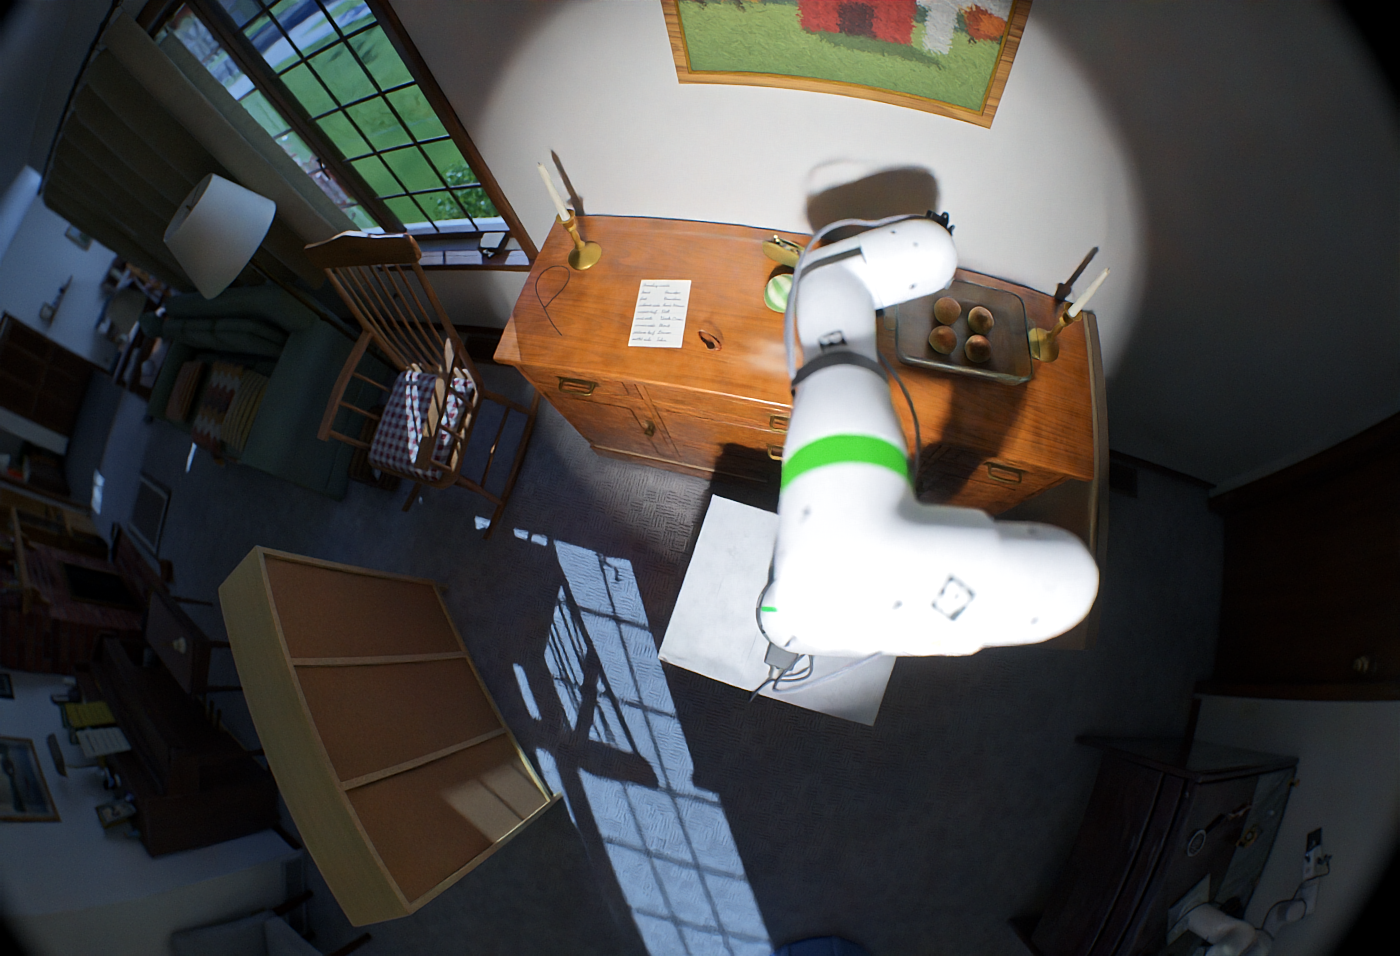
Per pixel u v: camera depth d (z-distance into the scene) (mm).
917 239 530
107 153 734
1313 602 726
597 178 1147
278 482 2303
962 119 674
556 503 1980
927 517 358
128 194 1040
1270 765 557
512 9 659
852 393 438
